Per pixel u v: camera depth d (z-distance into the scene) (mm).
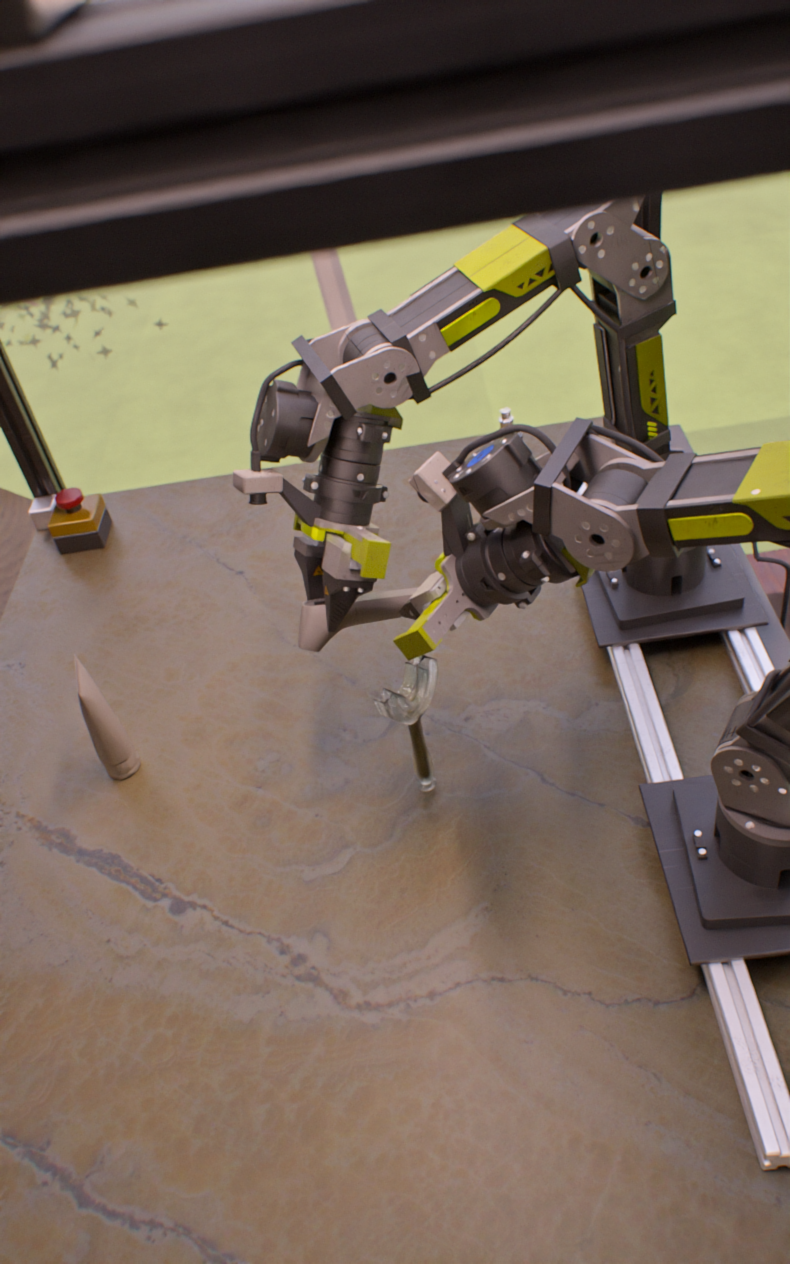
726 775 785
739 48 166
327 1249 724
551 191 171
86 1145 807
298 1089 815
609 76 168
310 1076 822
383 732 1097
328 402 841
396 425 909
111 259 176
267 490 871
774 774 756
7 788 1120
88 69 156
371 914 927
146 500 1536
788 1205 701
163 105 160
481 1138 765
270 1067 832
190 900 970
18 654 1299
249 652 1232
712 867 852
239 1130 797
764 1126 713
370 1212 738
